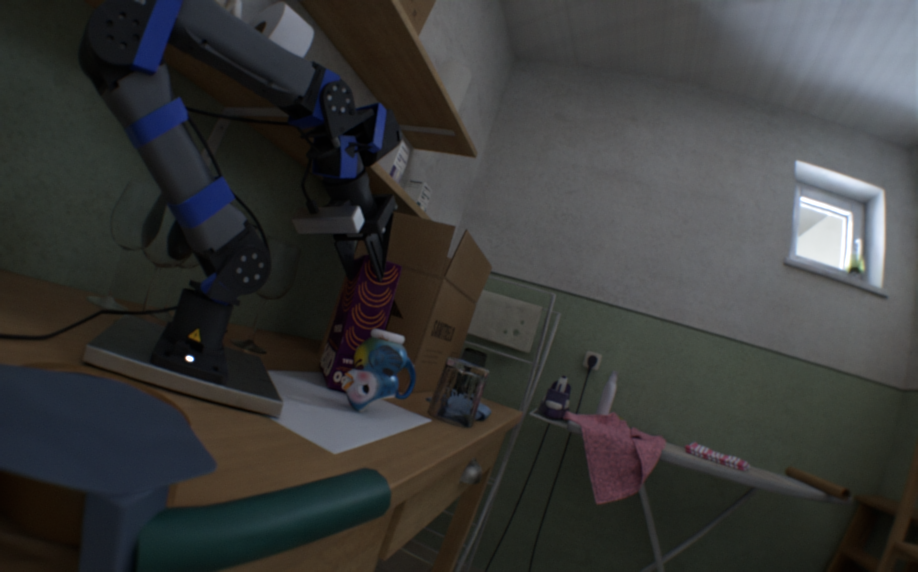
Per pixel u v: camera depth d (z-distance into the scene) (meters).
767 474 1.069
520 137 1.923
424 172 1.486
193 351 0.381
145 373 0.306
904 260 1.169
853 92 1.179
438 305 0.816
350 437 0.406
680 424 1.419
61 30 0.377
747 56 1.356
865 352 1.183
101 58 0.245
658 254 1.594
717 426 1.365
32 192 0.417
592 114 1.825
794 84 1.345
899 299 1.155
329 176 0.506
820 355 1.263
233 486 0.219
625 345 1.565
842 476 1.114
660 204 1.632
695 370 1.445
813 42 1.098
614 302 1.617
